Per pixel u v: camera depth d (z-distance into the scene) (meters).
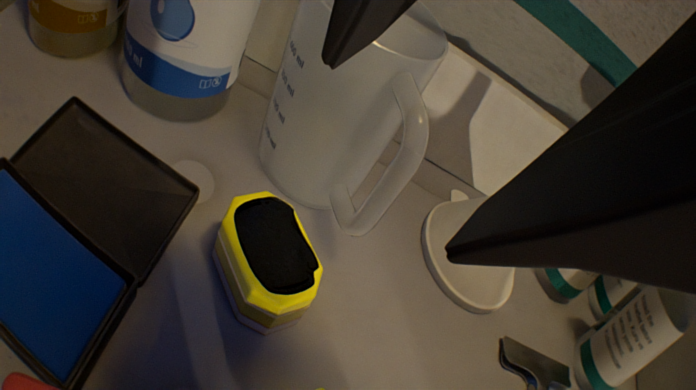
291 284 0.214
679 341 0.263
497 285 0.288
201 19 0.248
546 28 0.327
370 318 0.259
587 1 0.303
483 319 0.290
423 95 0.353
